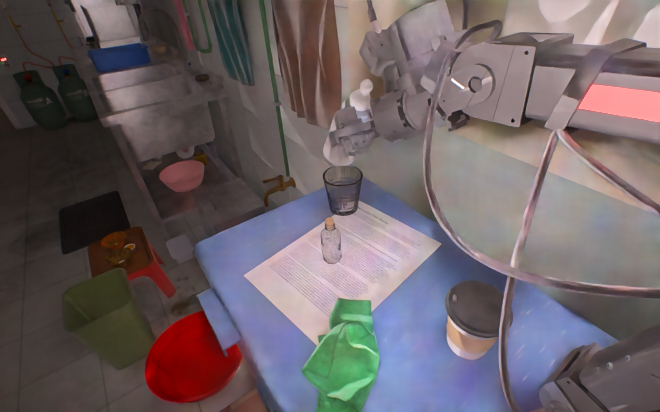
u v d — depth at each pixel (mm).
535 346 518
